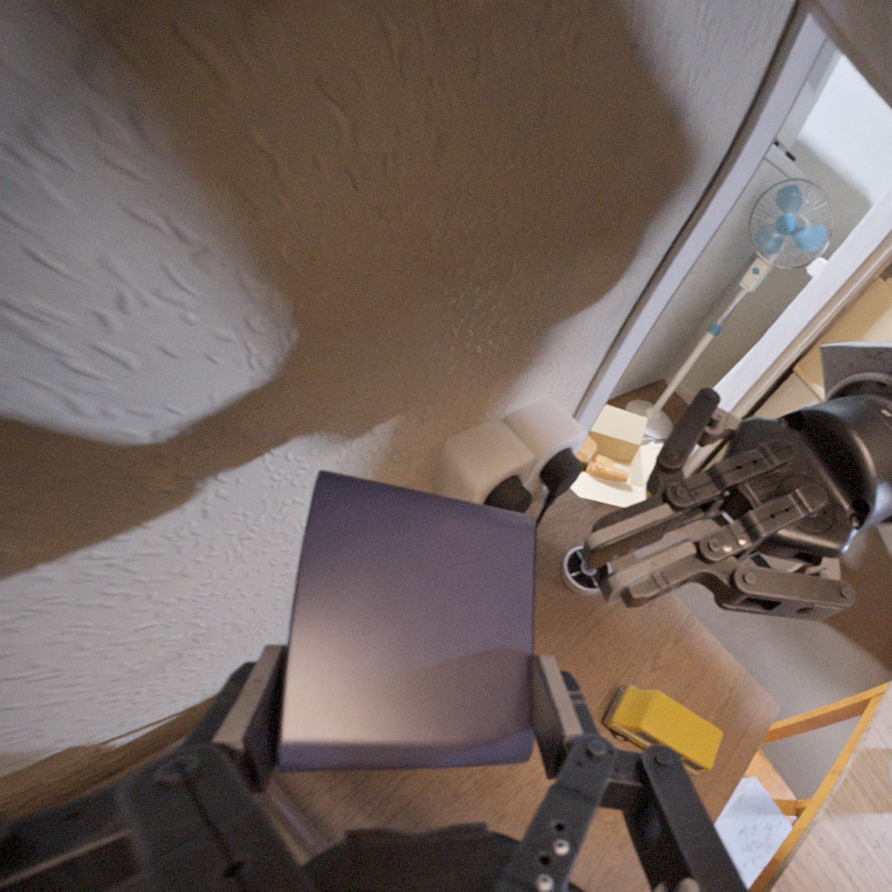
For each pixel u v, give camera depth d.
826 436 0.201
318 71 0.106
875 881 0.619
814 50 0.220
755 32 0.192
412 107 0.121
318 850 0.240
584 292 0.288
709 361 2.105
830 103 1.244
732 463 0.190
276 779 0.282
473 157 0.143
